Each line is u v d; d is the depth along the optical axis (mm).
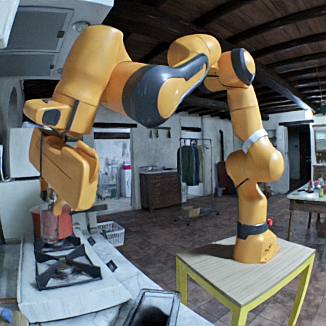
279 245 770
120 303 489
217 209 4964
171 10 1535
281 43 1901
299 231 2913
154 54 2292
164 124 5798
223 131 7222
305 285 640
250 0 1207
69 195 295
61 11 398
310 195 2066
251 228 678
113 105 358
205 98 4366
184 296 810
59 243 707
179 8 1505
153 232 3643
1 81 920
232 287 545
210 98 4699
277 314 1267
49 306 369
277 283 525
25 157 925
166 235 3478
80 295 424
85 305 428
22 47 503
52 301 376
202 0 1379
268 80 2599
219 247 849
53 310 374
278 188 6095
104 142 6943
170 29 1506
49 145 308
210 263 717
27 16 364
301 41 1681
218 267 681
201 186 6749
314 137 4750
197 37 491
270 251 712
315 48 1812
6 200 811
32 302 346
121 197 6922
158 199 5104
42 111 248
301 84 2987
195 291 1847
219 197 6322
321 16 1191
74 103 289
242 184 721
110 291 473
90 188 300
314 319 1025
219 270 659
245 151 694
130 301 525
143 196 5206
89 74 288
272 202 5082
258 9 1390
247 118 652
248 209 688
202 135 6646
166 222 4199
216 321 1366
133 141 5235
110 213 4924
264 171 625
